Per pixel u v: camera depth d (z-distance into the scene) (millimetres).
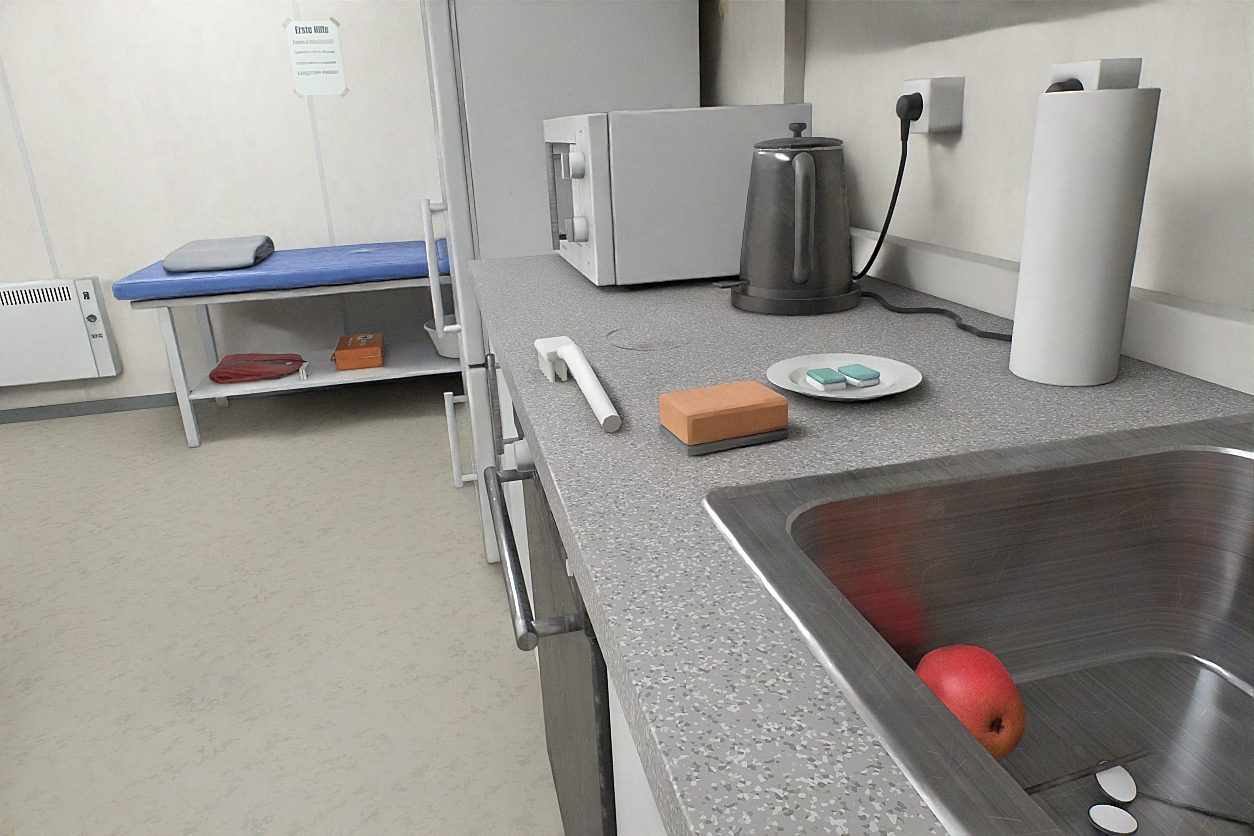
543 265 1601
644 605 454
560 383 855
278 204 3750
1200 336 773
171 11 3433
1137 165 710
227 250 3268
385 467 3064
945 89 1132
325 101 3667
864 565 585
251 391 3345
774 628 428
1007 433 669
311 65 3609
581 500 585
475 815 1484
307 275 3213
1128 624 656
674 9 1933
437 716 1741
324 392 4007
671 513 559
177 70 3501
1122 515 627
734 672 395
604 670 748
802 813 313
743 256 1148
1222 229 792
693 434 646
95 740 1718
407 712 1758
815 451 651
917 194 1276
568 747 1064
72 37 3381
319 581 2295
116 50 3430
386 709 1770
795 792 323
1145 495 628
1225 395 731
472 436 2229
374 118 3734
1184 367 794
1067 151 718
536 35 1881
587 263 1338
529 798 1516
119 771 1629
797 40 1570
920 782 321
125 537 2609
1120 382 778
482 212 1972
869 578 588
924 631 611
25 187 3503
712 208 1288
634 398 798
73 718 1788
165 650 2014
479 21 1845
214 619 2135
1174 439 636
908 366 807
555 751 1288
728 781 330
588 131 1212
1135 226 732
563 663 999
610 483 610
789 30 1560
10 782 1614
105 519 2743
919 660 616
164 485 2996
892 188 1342
